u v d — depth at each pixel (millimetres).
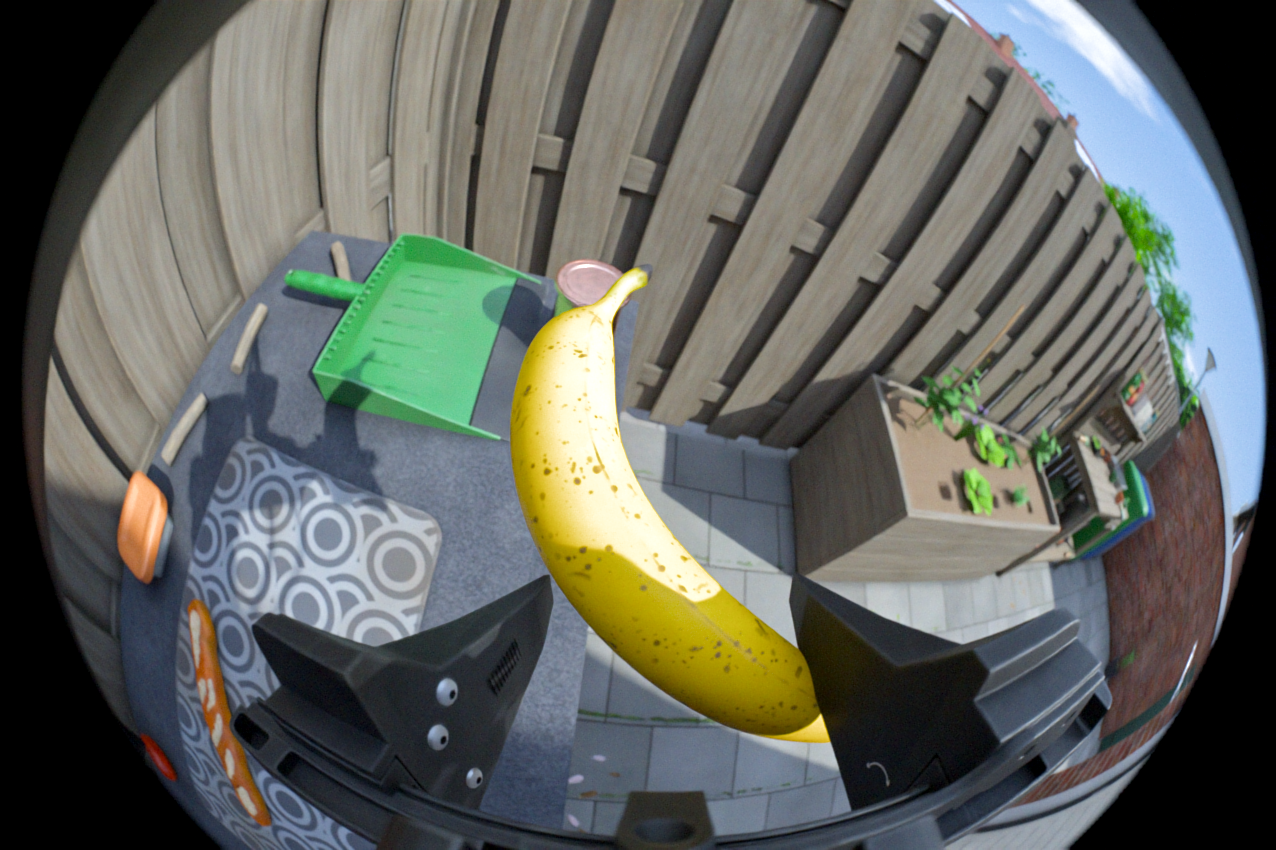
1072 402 1372
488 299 511
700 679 84
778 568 1505
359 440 354
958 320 1169
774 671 85
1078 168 622
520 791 207
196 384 295
